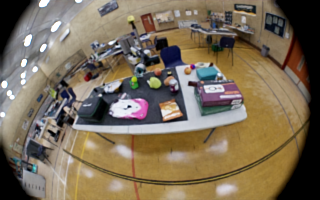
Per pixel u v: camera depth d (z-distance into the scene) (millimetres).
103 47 7671
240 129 914
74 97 2102
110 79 2938
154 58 2501
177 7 4898
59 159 1319
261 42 1548
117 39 6829
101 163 1167
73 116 2293
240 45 2432
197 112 580
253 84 1231
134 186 861
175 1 4459
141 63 898
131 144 1300
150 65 2666
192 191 663
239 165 632
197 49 2739
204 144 1009
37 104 8212
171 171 914
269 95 913
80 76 5279
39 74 8462
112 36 7210
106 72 3554
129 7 5015
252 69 1472
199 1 4022
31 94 6893
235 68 1678
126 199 730
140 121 660
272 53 1187
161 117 634
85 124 807
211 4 3493
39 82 8656
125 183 905
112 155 1237
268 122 703
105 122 747
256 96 1064
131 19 955
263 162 441
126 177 959
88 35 6676
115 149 1300
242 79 1414
